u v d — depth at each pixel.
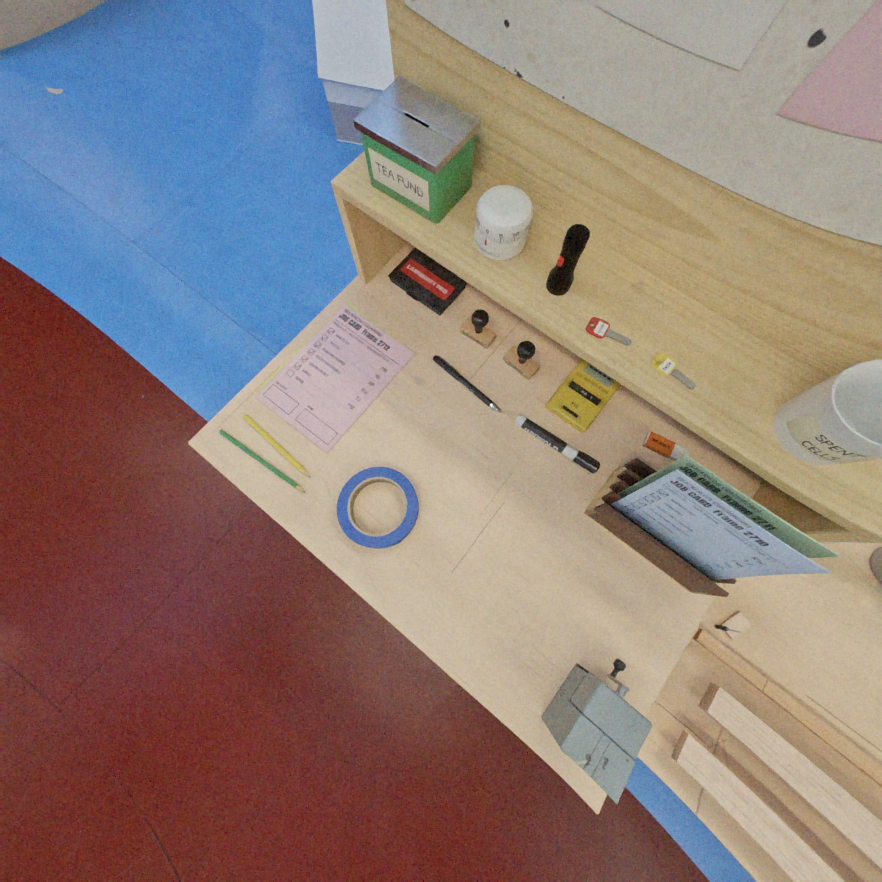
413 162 0.478
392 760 1.362
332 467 0.662
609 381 0.681
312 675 1.434
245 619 1.486
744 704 0.703
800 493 0.445
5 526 1.590
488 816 1.322
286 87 2.211
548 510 0.640
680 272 0.495
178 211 1.993
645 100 0.386
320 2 1.727
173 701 1.418
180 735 1.393
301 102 2.183
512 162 0.527
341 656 1.449
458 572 0.616
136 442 1.674
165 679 1.436
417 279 0.742
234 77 2.225
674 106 0.376
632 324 0.500
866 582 0.756
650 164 0.424
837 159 0.350
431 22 0.461
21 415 1.710
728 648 0.724
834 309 0.425
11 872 1.350
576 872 1.296
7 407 1.720
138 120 2.139
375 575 0.616
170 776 1.367
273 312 1.835
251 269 1.898
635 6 0.353
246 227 1.964
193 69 2.231
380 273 0.763
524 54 0.422
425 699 1.410
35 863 1.348
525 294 0.513
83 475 1.638
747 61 0.339
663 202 0.444
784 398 0.472
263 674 1.436
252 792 1.348
